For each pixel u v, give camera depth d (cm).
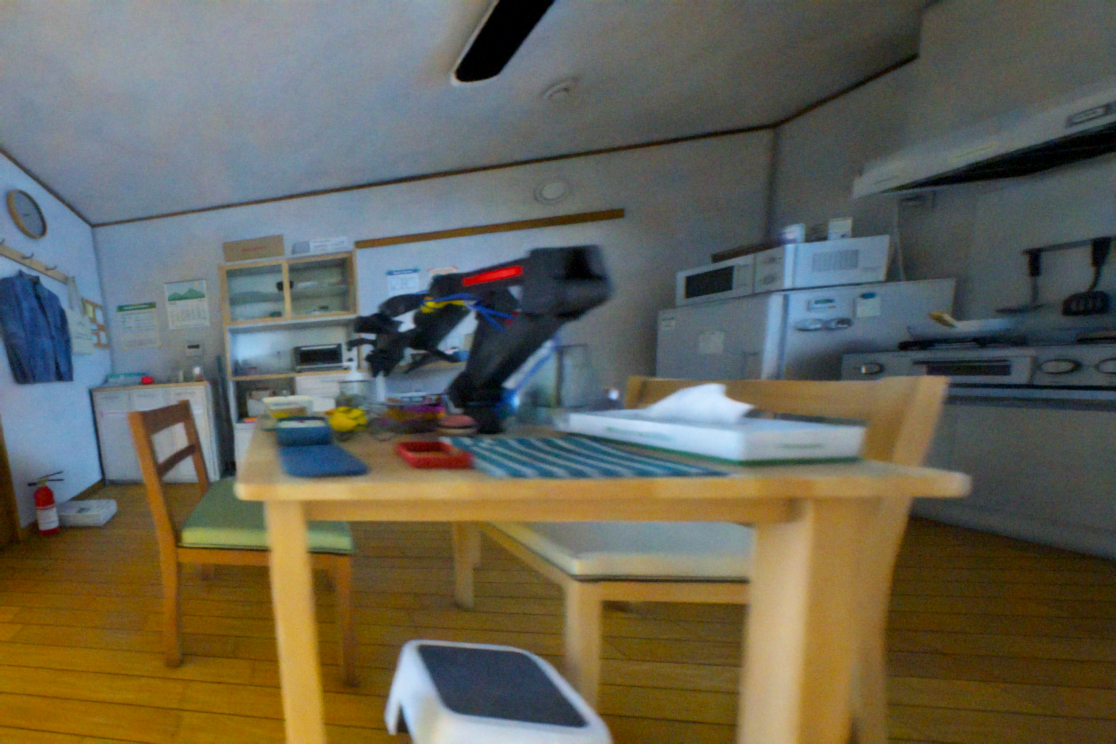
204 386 231.1
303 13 121.8
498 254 231.4
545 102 171.9
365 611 104.5
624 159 214.2
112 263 273.4
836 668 42.7
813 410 62.8
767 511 42.9
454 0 120.7
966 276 150.7
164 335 274.5
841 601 41.7
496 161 220.2
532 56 145.2
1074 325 131.2
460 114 176.4
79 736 72.6
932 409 52.3
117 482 256.1
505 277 60.9
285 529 51.4
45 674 89.0
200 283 264.3
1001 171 126.5
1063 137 106.7
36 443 186.9
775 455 42.0
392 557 133.1
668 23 134.4
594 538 66.9
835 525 40.8
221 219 256.2
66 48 128.9
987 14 123.6
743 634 87.4
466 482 43.5
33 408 187.1
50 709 79.2
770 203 206.0
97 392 242.7
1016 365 116.0
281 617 53.4
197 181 220.9
